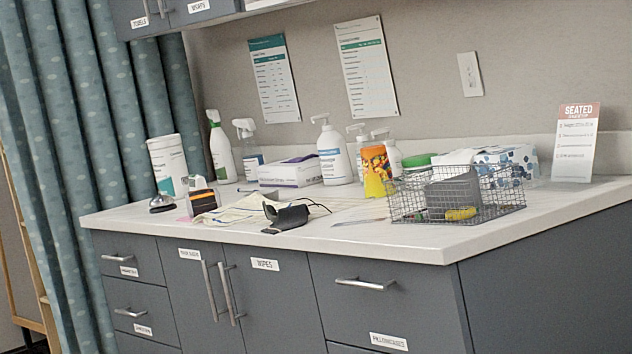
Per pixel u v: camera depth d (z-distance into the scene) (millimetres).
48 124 3773
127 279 3451
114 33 3763
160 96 3852
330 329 2506
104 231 3493
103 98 3744
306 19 3334
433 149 2959
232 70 3776
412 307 2222
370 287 2247
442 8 2820
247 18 3612
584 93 2499
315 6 3279
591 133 2409
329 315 2494
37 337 5560
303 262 2530
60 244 3666
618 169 2445
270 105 3617
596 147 2482
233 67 3766
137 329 3469
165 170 3527
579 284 2270
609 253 2317
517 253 2180
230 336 2938
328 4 3222
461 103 2851
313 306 2542
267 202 2977
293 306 2619
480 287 2129
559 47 2526
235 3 2978
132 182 3823
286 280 2615
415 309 2215
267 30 3530
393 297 2268
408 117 3046
